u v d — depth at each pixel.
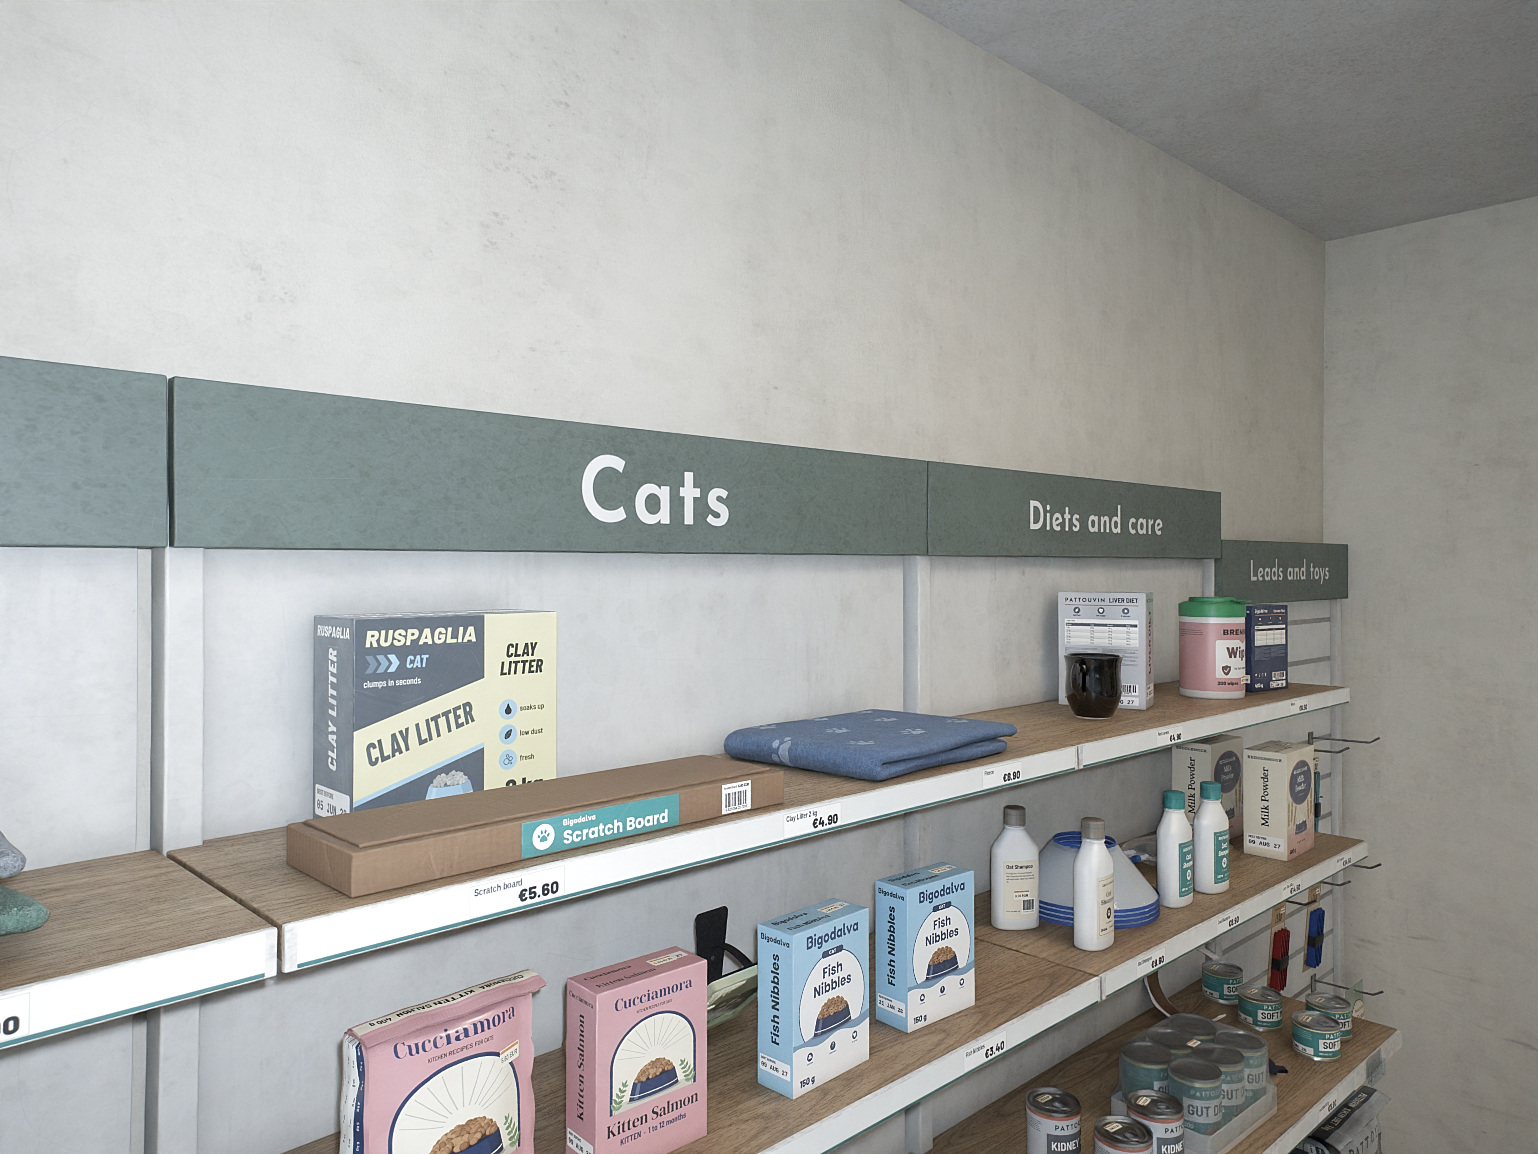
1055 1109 1.509
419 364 1.100
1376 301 2.768
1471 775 2.621
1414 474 2.705
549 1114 1.033
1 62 0.864
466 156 1.137
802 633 1.437
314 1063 0.993
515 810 0.875
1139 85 1.924
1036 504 1.772
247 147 0.988
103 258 0.909
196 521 0.891
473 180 1.143
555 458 1.129
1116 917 1.554
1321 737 2.671
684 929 1.295
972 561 1.706
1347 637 2.814
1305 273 2.763
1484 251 2.604
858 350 1.571
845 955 1.115
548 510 1.123
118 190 0.917
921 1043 1.182
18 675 0.838
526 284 1.186
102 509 0.846
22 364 0.812
